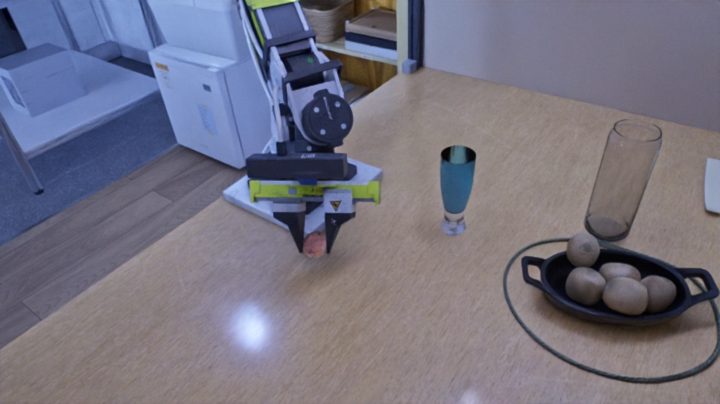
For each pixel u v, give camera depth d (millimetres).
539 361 604
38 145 2290
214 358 635
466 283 708
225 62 2139
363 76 2637
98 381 618
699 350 603
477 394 575
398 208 848
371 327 658
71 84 2589
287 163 612
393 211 843
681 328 628
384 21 2185
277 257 772
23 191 2398
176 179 2401
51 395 607
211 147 2425
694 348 605
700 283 676
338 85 660
